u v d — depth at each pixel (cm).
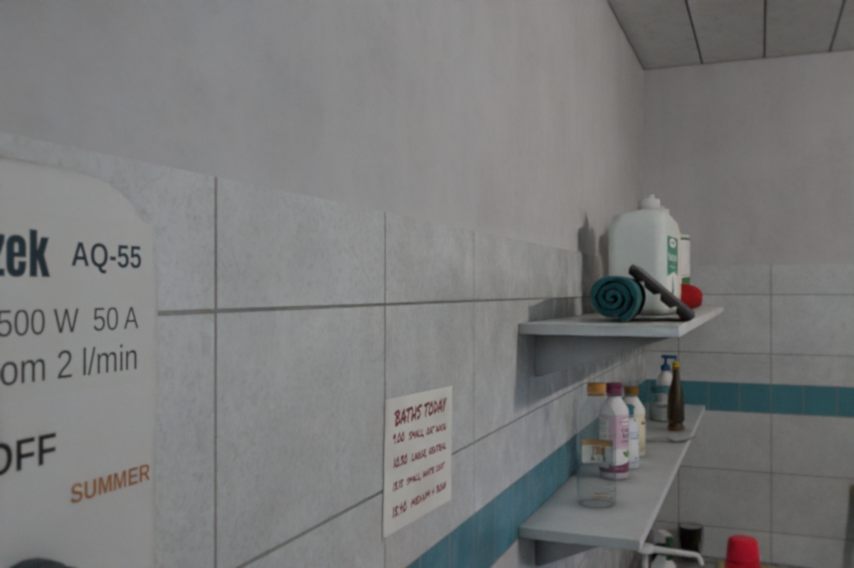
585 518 144.2
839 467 272.7
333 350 79.0
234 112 65.9
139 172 54.4
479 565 119.9
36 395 33.6
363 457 85.0
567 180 179.6
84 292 36.0
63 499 34.9
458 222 114.7
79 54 50.9
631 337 143.3
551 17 166.0
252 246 66.4
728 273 285.4
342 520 80.7
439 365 105.1
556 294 165.4
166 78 58.3
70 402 35.3
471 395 116.7
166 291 56.8
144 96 56.3
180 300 58.2
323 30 79.3
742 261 284.7
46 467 34.1
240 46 66.7
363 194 87.3
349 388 82.1
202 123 62.1
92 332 36.4
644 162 296.8
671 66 292.1
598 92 214.2
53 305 34.4
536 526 139.3
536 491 150.5
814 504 275.4
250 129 67.9
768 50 272.6
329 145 80.4
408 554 95.8
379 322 88.6
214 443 61.8
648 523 141.5
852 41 262.7
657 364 294.0
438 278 104.8
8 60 46.1
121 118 54.2
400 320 93.7
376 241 87.9
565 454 172.9
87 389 36.1
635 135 277.6
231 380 63.8
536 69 154.8
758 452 281.8
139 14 55.8
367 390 85.8
